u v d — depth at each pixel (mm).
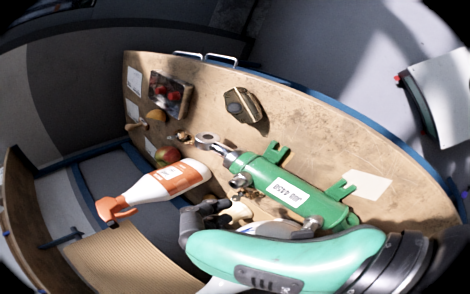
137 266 207
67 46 270
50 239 225
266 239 80
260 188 200
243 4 632
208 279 346
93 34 307
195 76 263
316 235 253
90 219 417
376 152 137
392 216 135
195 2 485
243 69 445
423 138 499
